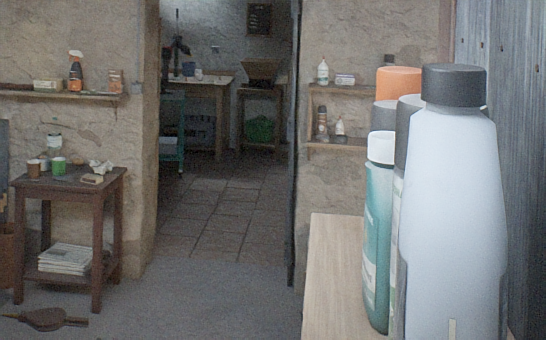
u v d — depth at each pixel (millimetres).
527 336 451
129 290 3699
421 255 281
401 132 411
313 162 3649
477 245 274
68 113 3871
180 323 3356
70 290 3680
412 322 284
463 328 273
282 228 4695
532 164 452
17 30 3914
